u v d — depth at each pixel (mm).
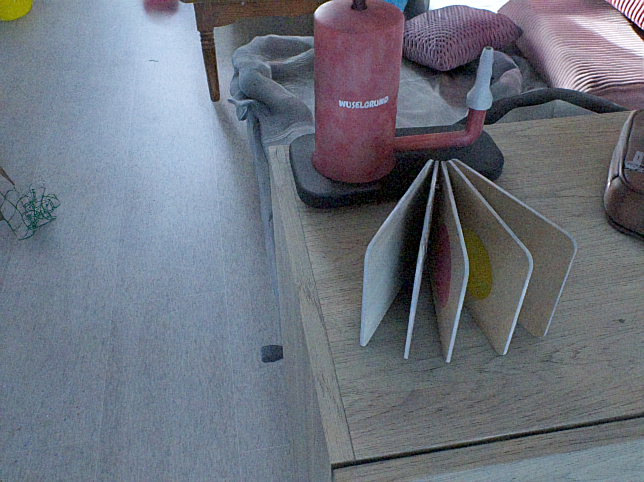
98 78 2648
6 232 1916
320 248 593
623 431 451
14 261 1821
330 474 442
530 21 1706
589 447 442
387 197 636
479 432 449
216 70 2416
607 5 1752
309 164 653
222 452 1373
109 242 1882
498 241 459
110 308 1686
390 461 434
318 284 558
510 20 1731
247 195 2052
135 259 1827
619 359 496
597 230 612
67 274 1782
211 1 2179
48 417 1438
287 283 660
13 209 1999
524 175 679
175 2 3263
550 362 494
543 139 732
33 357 1565
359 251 590
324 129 608
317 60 570
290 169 688
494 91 1560
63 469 1344
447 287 481
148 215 1976
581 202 644
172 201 2029
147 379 1516
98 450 1377
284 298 752
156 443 1390
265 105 1612
